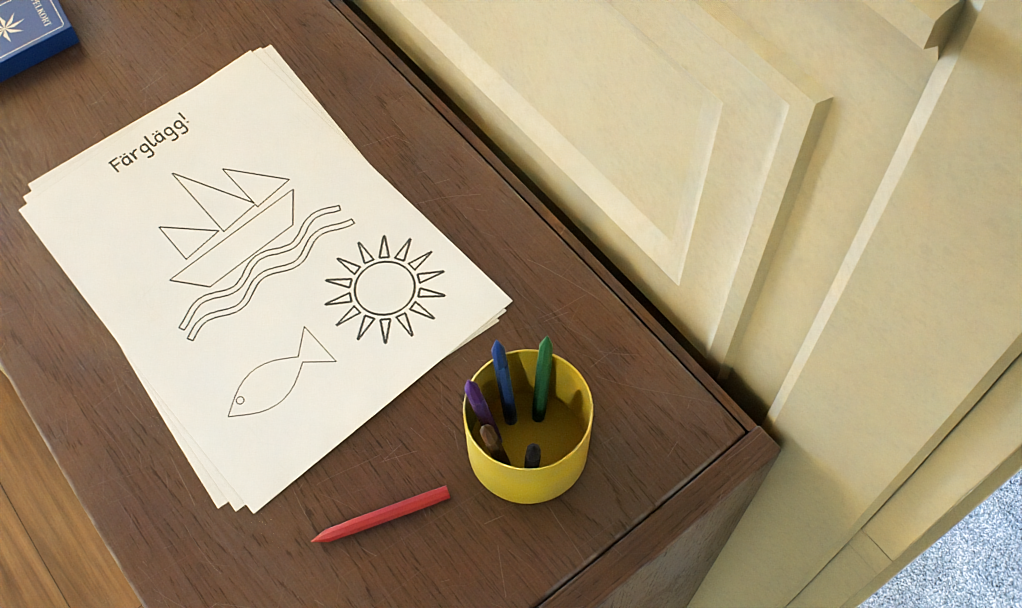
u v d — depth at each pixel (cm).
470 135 75.5
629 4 53.8
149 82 78.2
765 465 63.4
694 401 65.3
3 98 77.8
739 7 46.8
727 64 49.7
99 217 72.1
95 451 63.8
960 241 42.1
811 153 48.6
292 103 76.7
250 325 67.9
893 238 45.2
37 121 76.6
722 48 48.7
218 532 61.4
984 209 39.9
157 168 74.0
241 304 68.6
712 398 65.4
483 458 58.1
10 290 69.5
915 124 40.2
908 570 169.1
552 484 59.8
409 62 83.0
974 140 37.9
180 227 71.6
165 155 74.6
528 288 69.2
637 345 67.2
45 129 76.2
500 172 74.0
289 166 73.9
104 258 70.4
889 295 48.0
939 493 57.2
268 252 70.5
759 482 67.5
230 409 65.0
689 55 52.1
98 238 71.2
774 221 53.5
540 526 61.6
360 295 68.9
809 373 58.1
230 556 60.7
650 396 65.5
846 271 49.8
